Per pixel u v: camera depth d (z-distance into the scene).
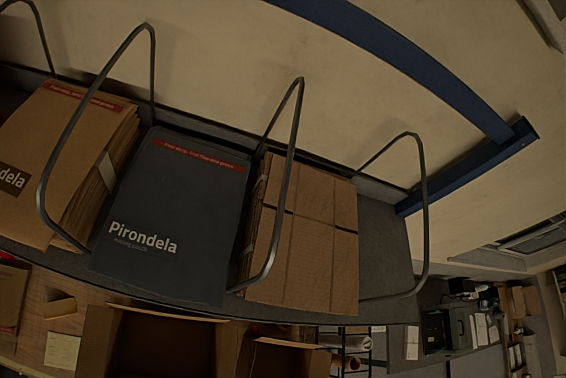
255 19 0.294
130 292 0.299
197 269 0.314
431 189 0.523
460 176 0.453
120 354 0.637
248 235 0.390
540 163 0.453
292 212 0.396
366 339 1.179
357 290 0.363
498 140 0.365
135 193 0.330
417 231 0.847
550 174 0.481
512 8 0.213
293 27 0.301
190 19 0.295
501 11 0.222
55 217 0.217
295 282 0.332
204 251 0.331
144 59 0.350
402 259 0.544
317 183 0.449
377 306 0.449
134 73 0.373
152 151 0.377
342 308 0.337
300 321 0.378
